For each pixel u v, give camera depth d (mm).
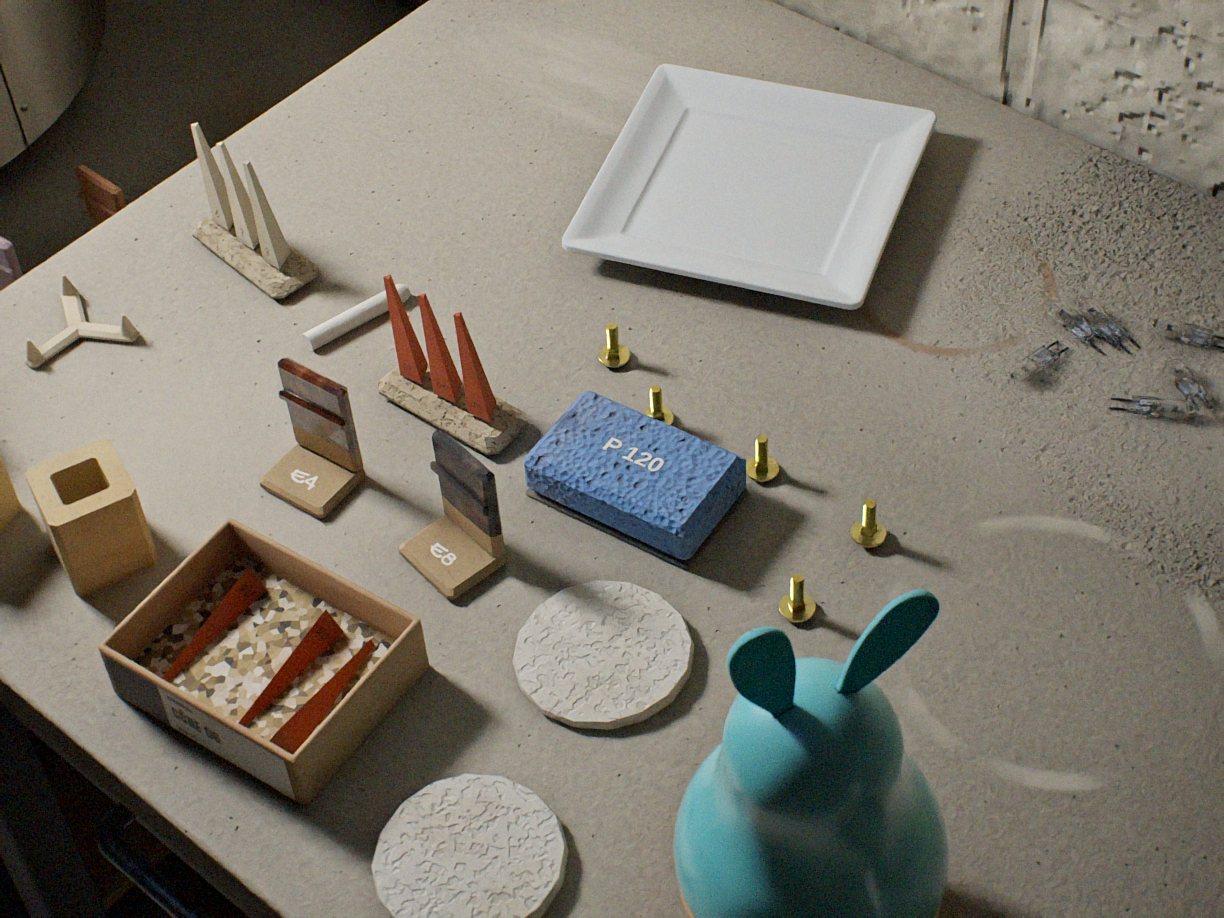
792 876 722
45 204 1376
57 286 1096
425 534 952
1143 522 940
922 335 1031
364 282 1083
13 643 932
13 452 1014
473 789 855
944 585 922
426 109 1181
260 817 861
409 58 1215
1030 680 884
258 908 848
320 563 953
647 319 1051
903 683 887
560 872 827
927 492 960
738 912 735
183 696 864
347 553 956
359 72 1208
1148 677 881
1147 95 1087
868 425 991
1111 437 976
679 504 929
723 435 992
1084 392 997
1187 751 855
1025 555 931
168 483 993
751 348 1032
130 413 1028
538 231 1102
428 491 979
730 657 670
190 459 1003
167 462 1003
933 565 930
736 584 929
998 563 928
